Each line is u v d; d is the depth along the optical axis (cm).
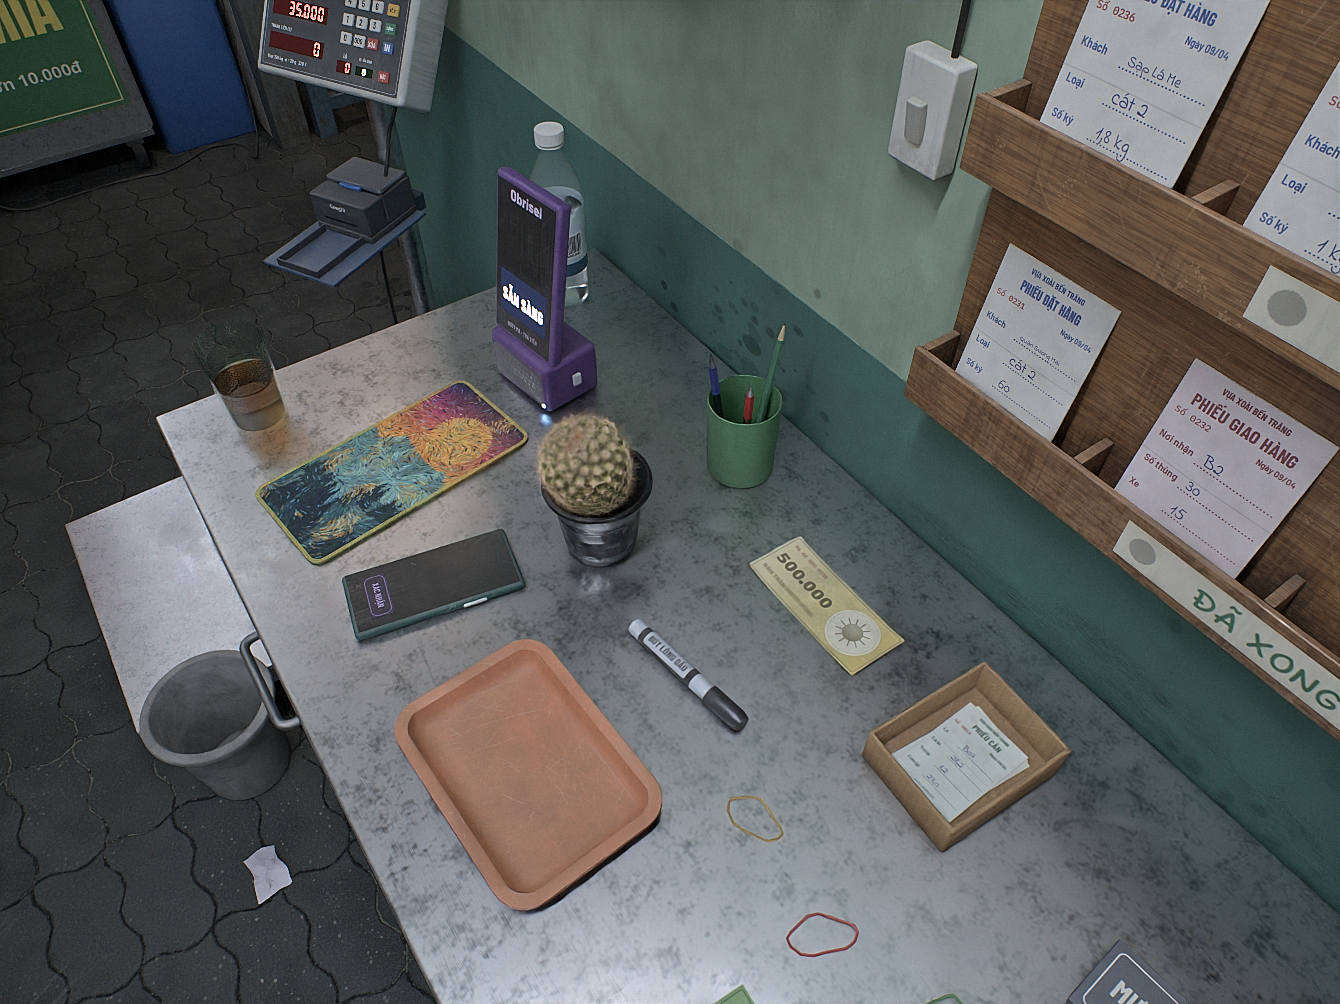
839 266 89.2
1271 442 58.7
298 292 255.1
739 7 85.0
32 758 164.8
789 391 105.8
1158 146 55.1
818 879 72.7
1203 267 53.4
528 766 78.5
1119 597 77.4
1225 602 62.0
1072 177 57.9
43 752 165.6
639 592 90.7
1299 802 70.9
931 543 95.9
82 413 223.4
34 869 151.9
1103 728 81.3
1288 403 57.2
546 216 92.3
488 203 158.1
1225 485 61.9
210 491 99.1
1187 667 74.5
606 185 120.6
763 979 67.9
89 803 159.5
